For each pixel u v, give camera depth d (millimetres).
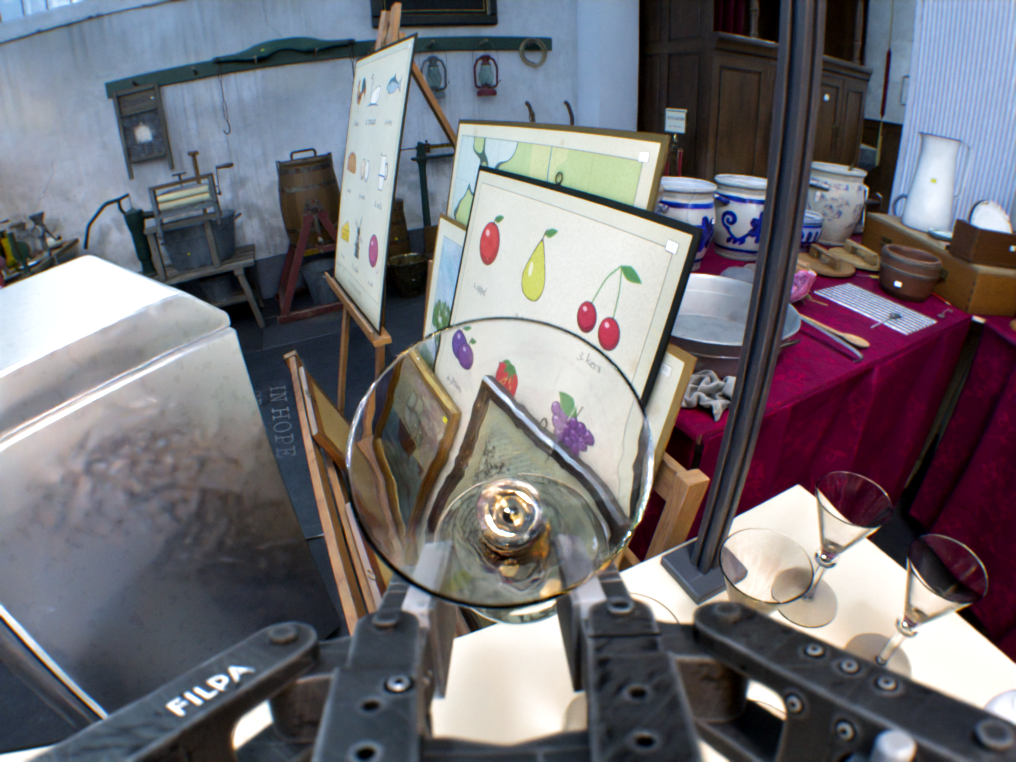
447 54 3237
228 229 2842
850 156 4003
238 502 921
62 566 647
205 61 2603
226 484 889
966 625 367
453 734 347
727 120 3282
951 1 1276
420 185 3537
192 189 2505
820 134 3725
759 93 3289
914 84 1547
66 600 658
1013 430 981
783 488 958
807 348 951
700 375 812
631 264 617
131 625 769
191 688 66
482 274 988
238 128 2911
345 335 1922
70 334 624
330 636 1274
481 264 991
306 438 949
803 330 1022
